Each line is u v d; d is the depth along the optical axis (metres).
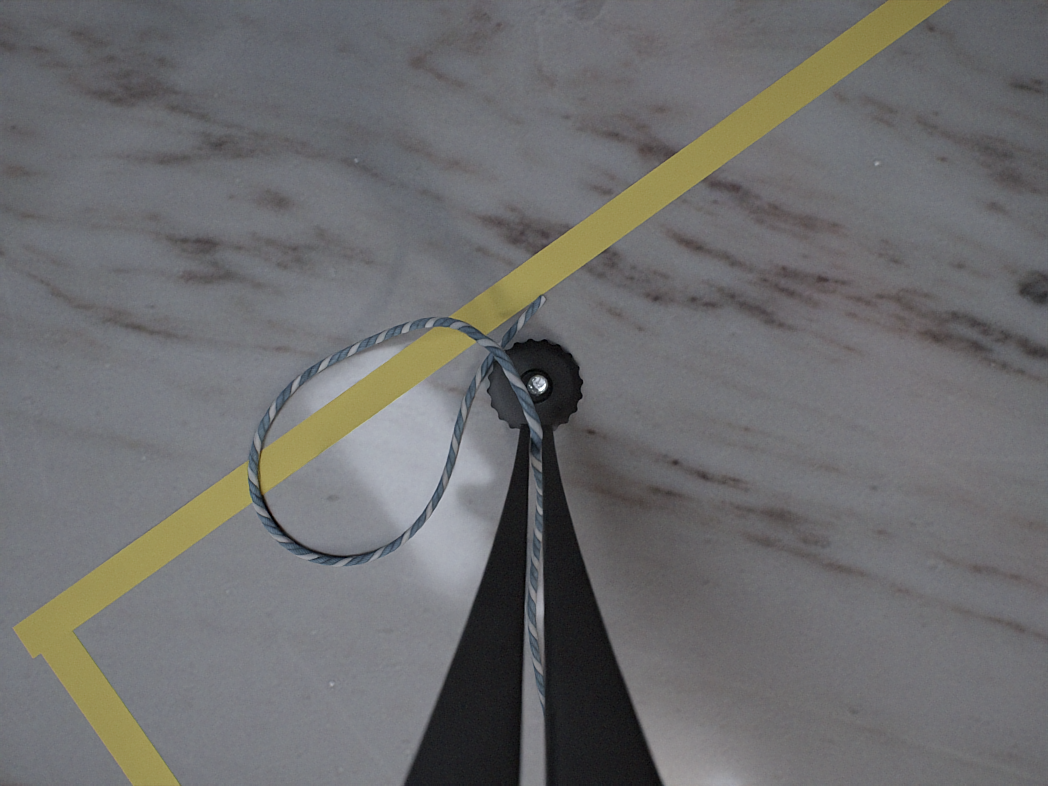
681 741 0.198
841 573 0.199
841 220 0.203
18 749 0.201
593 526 0.201
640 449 0.201
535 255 0.204
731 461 0.201
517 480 0.125
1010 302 0.201
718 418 0.201
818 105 0.205
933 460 0.200
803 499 0.200
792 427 0.201
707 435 0.201
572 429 0.202
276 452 0.203
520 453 0.136
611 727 0.072
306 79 0.208
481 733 0.071
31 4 0.211
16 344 0.206
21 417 0.205
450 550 0.201
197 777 0.200
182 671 0.201
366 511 0.202
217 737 0.200
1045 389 0.200
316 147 0.207
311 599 0.201
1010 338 0.201
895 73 0.205
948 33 0.205
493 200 0.205
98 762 0.201
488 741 0.070
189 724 0.200
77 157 0.208
